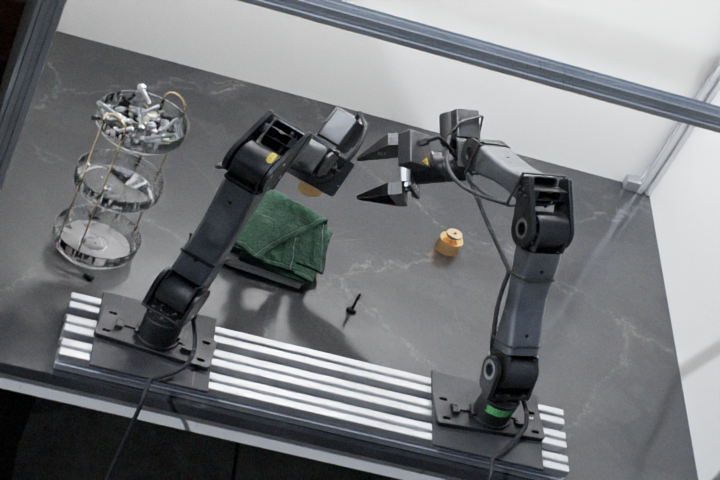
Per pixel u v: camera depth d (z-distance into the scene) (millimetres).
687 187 3876
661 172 4020
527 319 3172
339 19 2620
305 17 2611
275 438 3191
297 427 3169
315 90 3924
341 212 3669
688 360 3602
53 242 3331
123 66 3811
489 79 3899
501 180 3218
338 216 3656
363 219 3674
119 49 3853
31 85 2694
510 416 3235
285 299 3414
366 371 3283
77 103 3667
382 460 3210
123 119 3153
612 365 3572
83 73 3749
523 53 2673
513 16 3795
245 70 3892
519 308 3162
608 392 3506
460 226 3759
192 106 3782
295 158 3026
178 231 3465
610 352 3601
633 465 3370
